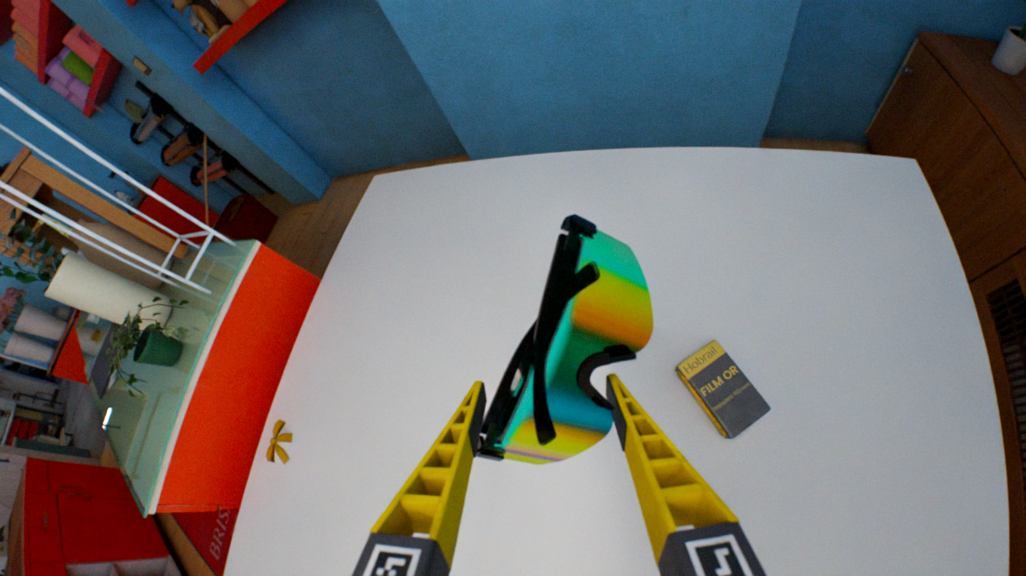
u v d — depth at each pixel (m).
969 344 0.269
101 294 0.523
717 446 0.358
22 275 0.377
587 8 0.791
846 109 1.051
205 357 0.558
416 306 0.614
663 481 0.101
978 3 0.472
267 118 1.908
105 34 1.014
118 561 1.057
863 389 0.314
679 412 0.392
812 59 0.940
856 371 0.326
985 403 0.235
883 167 0.413
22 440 1.835
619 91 1.026
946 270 0.316
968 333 0.274
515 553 0.376
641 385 0.424
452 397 0.508
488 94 1.160
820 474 0.297
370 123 1.882
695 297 0.449
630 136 1.195
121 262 0.690
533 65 1.009
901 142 0.857
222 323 0.593
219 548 1.327
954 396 0.258
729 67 0.827
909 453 0.261
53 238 0.728
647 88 0.986
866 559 0.235
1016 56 0.411
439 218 0.702
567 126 1.227
